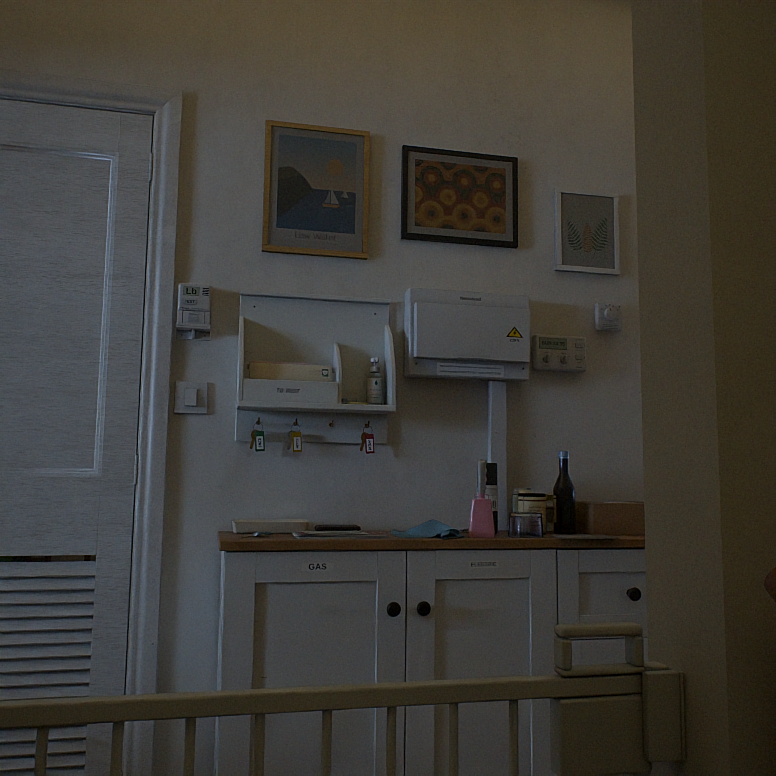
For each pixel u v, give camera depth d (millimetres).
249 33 2224
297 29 2258
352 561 1826
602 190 2428
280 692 745
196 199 2137
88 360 2039
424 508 2186
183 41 2177
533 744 1876
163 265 2079
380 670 1813
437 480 2204
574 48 2461
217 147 2166
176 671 1992
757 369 805
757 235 823
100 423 2020
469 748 1848
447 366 2178
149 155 2122
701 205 827
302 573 1797
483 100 2369
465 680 796
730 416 791
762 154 836
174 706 721
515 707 800
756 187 829
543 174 2387
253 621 1760
